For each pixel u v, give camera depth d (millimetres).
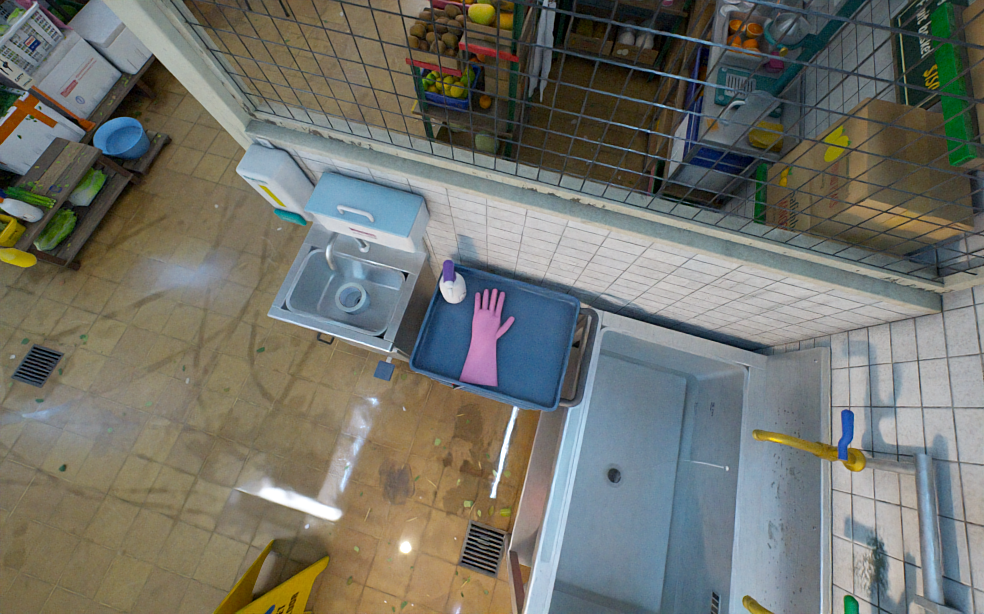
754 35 1525
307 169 933
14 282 2078
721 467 1096
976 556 585
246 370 1939
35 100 1978
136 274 2102
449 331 1147
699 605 1039
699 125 1448
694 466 1239
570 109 2523
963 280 684
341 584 1646
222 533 1703
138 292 2068
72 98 2172
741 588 950
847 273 748
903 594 663
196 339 1988
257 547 1687
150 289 2075
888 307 767
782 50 1207
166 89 2535
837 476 841
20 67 1954
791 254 751
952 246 739
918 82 899
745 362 1136
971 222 687
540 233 898
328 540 1699
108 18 2231
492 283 1199
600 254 911
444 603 1628
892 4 1064
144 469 1783
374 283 1347
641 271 934
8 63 1844
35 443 1814
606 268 976
